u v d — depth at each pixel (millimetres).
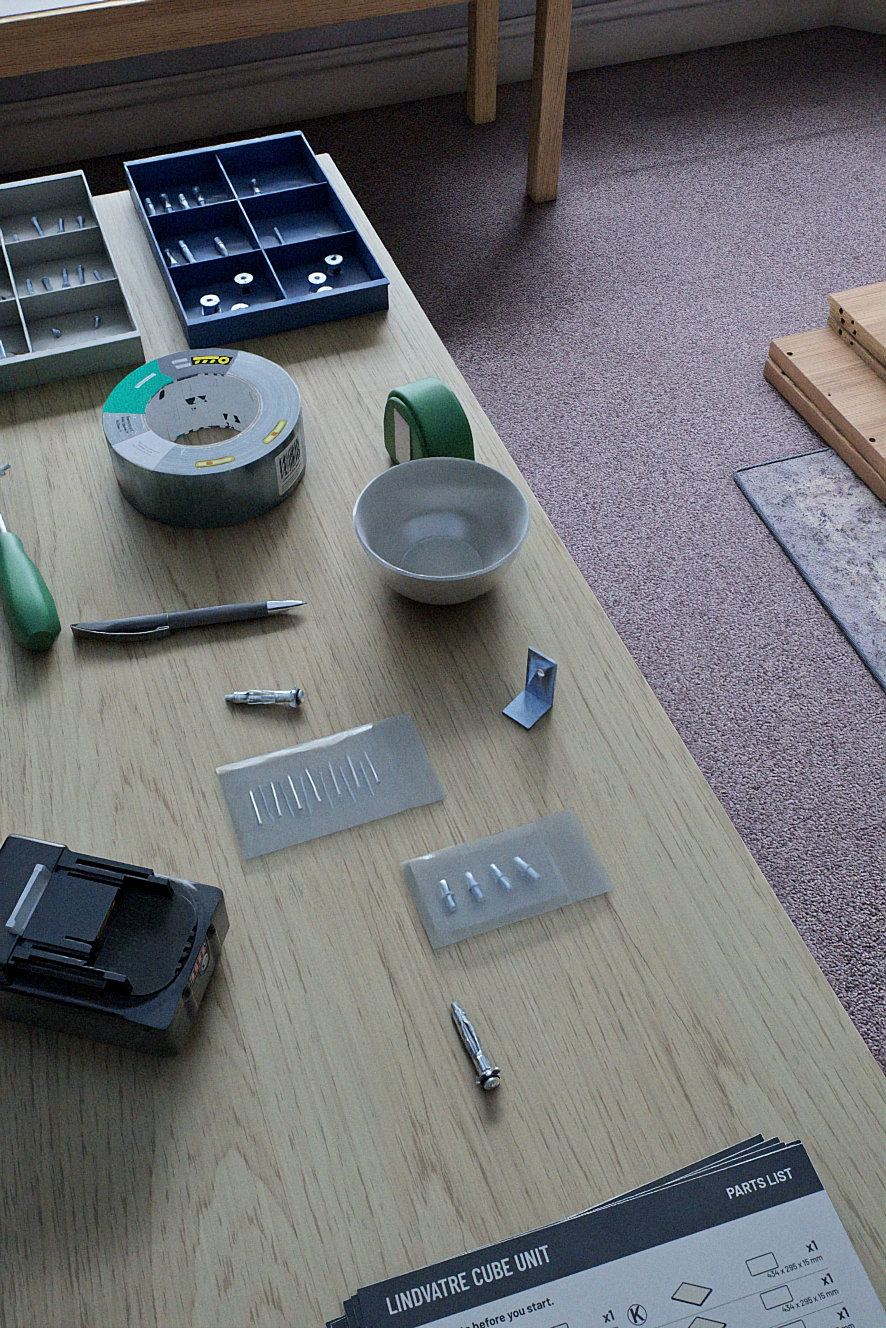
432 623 790
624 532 1746
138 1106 596
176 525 844
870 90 2553
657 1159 580
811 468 1818
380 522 810
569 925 656
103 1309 541
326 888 670
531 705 746
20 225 1078
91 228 1036
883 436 1773
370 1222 563
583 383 1956
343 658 772
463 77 2535
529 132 2222
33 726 740
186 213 1055
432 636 783
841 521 1748
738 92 2550
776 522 1748
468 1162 579
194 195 1108
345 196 1109
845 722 1536
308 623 790
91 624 776
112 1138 587
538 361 1991
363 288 973
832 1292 535
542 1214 565
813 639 1621
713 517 1765
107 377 948
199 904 614
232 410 896
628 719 741
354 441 900
